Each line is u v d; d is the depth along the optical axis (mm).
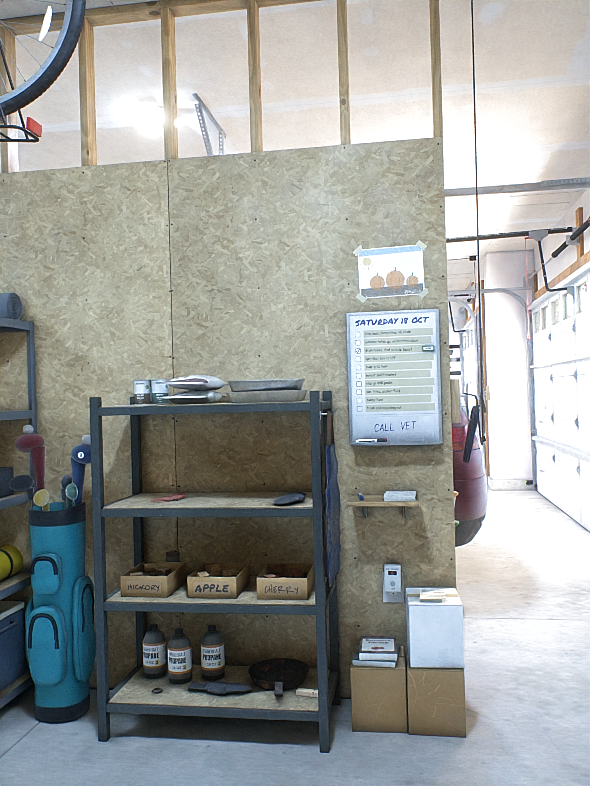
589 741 2749
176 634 3068
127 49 3796
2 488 3192
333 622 3135
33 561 3018
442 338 3116
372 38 3752
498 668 3493
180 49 3812
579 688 3235
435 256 3121
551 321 8098
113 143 5181
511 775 2523
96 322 3365
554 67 4152
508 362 9617
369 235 3166
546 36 3783
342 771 2581
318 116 4785
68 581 3046
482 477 5156
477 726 2897
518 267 9599
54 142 5128
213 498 3049
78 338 3379
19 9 3380
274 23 3573
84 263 3375
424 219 3129
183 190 3300
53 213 3400
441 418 3101
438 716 2821
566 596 4663
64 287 3391
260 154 3244
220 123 4859
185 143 5222
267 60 3965
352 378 3165
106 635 2879
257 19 3312
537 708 3045
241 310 3256
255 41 3262
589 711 3003
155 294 3320
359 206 3173
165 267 3313
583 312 6611
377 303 3160
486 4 3452
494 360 9645
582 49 3940
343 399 3183
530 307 9135
